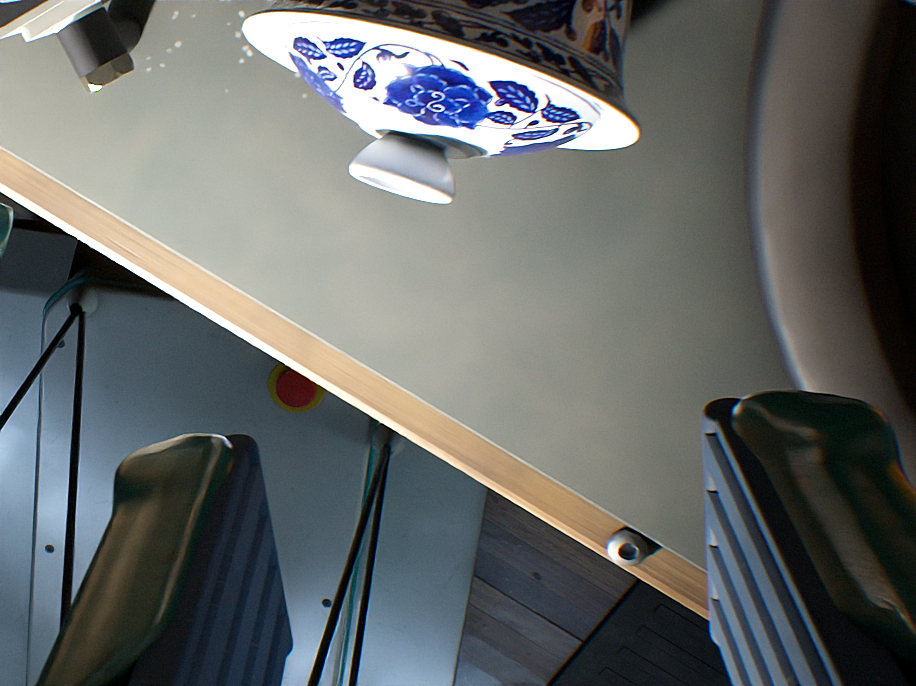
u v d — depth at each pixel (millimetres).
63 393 1157
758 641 98
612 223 369
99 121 402
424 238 385
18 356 1230
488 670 1367
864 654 80
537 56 280
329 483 1113
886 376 342
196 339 1106
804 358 348
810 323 344
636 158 362
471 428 399
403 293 392
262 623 118
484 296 386
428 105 300
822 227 336
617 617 1305
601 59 293
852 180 331
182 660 94
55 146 409
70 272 1210
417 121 308
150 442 1148
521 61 276
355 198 387
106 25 357
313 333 404
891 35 322
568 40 286
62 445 1173
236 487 115
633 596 1293
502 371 391
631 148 362
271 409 1107
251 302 409
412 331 395
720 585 111
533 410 392
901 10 320
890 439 101
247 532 115
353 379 408
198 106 392
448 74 290
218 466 117
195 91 391
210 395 1118
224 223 401
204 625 100
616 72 299
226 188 397
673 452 384
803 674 85
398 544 1181
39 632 1242
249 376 1103
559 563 1309
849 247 335
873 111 326
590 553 1297
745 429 105
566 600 1319
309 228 394
